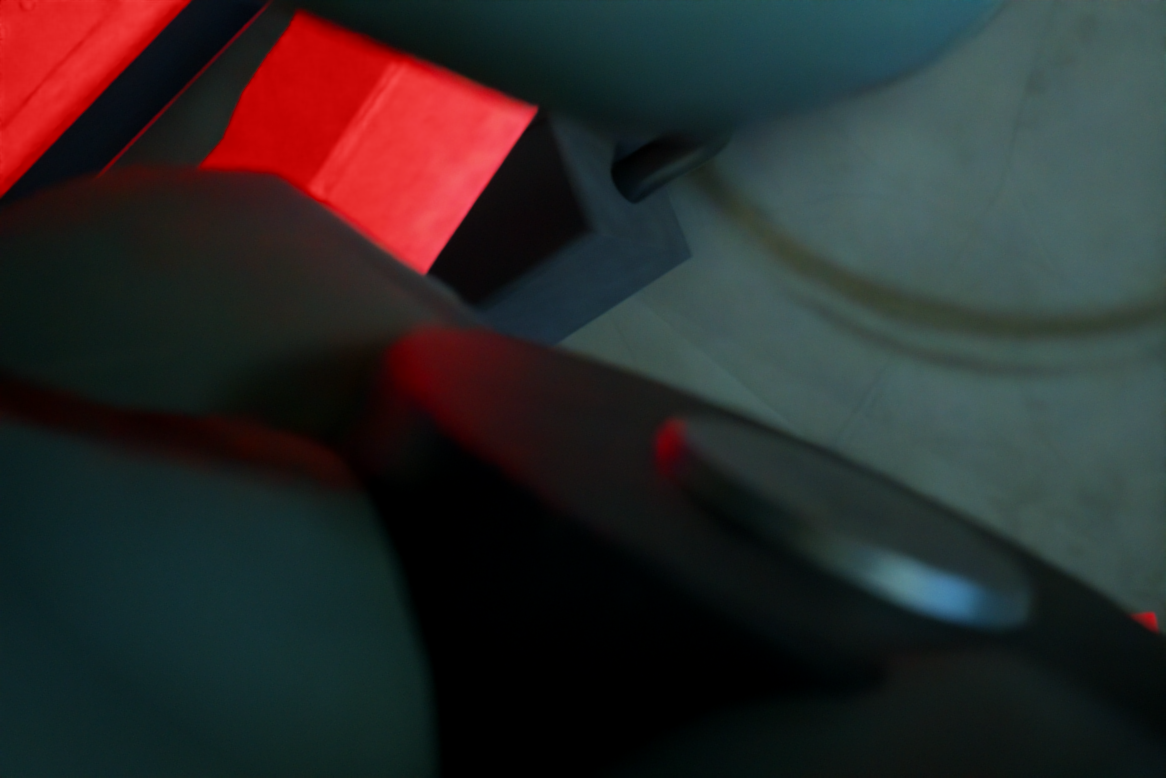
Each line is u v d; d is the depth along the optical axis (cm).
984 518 17.9
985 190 17.4
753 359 18.2
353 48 12.5
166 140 19.5
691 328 18.4
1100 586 17.8
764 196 17.9
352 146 12.4
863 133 17.6
